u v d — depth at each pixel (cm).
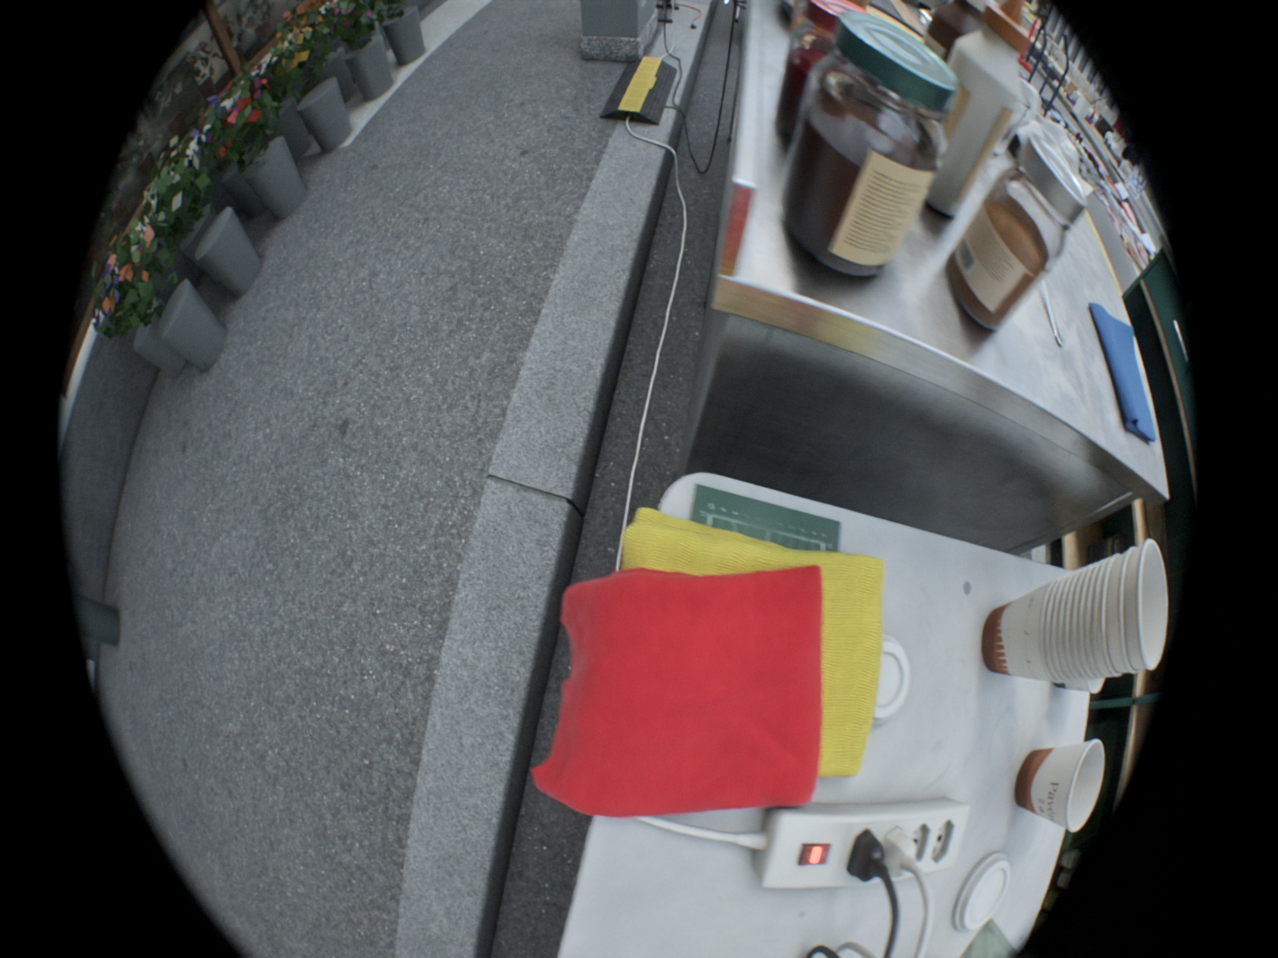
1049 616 19.6
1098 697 69.7
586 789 25.5
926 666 28.4
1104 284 26.1
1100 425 20.0
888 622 29.9
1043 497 31.5
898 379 27.2
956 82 12.3
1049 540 38.6
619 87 151.4
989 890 18.4
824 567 29.4
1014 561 30.5
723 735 25.3
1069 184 11.9
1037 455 26.7
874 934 20.5
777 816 23.4
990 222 17.9
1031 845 19.7
